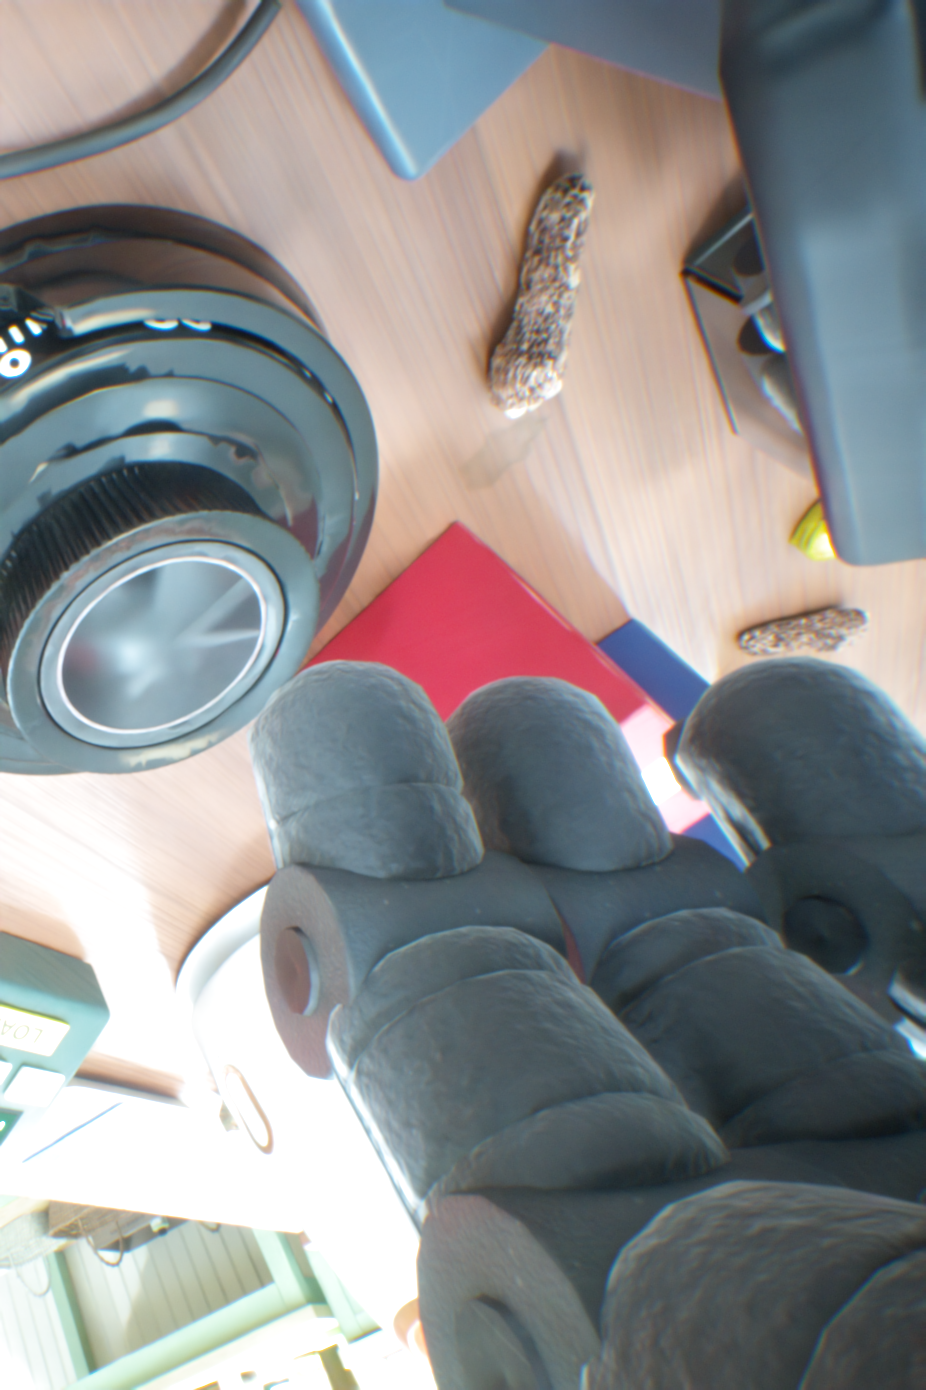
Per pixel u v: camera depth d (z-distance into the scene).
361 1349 2.178
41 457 0.204
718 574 0.365
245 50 0.184
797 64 0.071
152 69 0.188
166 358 0.197
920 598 0.421
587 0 0.148
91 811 0.359
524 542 0.320
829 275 0.086
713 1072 0.062
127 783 0.352
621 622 0.369
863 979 0.074
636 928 0.071
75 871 0.384
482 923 0.063
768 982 0.064
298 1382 2.812
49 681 0.219
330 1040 0.063
